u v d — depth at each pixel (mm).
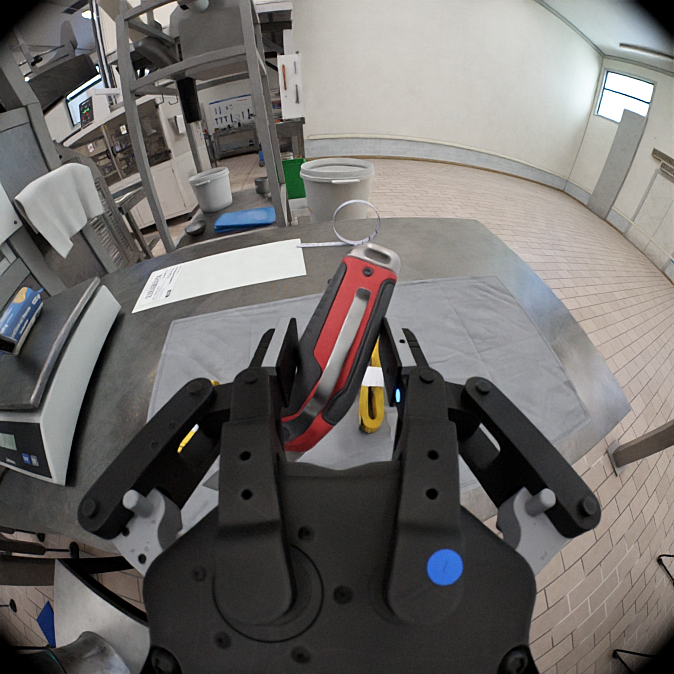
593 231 2756
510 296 327
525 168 4282
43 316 208
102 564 234
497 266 379
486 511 156
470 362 254
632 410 799
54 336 179
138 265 420
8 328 137
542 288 345
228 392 73
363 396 212
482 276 356
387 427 213
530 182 4497
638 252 2717
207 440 72
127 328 300
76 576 137
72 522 118
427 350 266
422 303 314
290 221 1897
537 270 1663
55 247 340
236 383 70
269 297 327
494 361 253
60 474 135
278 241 426
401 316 299
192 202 2248
